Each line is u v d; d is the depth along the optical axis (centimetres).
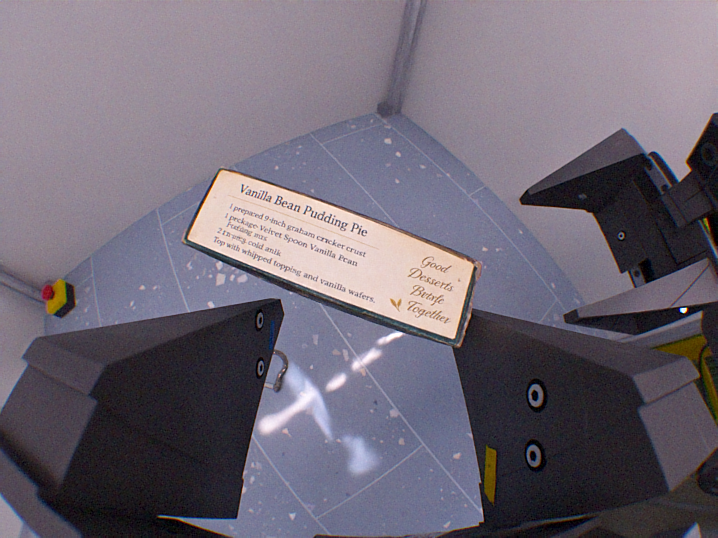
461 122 62.2
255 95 49.1
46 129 20.8
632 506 67.7
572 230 51.0
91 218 41.1
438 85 60.1
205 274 49.1
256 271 8.1
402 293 8.7
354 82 62.1
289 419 40.1
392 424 41.5
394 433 40.8
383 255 8.8
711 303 5.7
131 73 27.0
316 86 56.8
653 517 49.1
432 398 43.9
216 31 31.3
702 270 6.3
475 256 57.4
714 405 38.8
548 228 57.1
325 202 8.7
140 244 50.0
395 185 63.6
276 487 34.6
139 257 48.7
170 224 53.0
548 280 57.2
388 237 8.9
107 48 20.2
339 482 36.3
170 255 49.9
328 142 68.3
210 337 5.4
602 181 12.2
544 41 31.4
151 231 51.7
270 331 9.8
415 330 8.5
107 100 27.2
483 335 8.0
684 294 6.9
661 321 9.2
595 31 22.2
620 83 24.7
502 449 5.7
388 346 47.3
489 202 65.3
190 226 8.1
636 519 57.8
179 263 49.4
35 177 24.0
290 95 54.8
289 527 31.5
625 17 16.1
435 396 44.1
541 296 55.1
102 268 46.2
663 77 17.2
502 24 35.3
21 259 29.3
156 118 37.6
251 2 29.9
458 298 9.0
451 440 40.8
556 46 30.2
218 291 48.0
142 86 30.5
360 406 42.4
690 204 7.4
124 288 45.2
